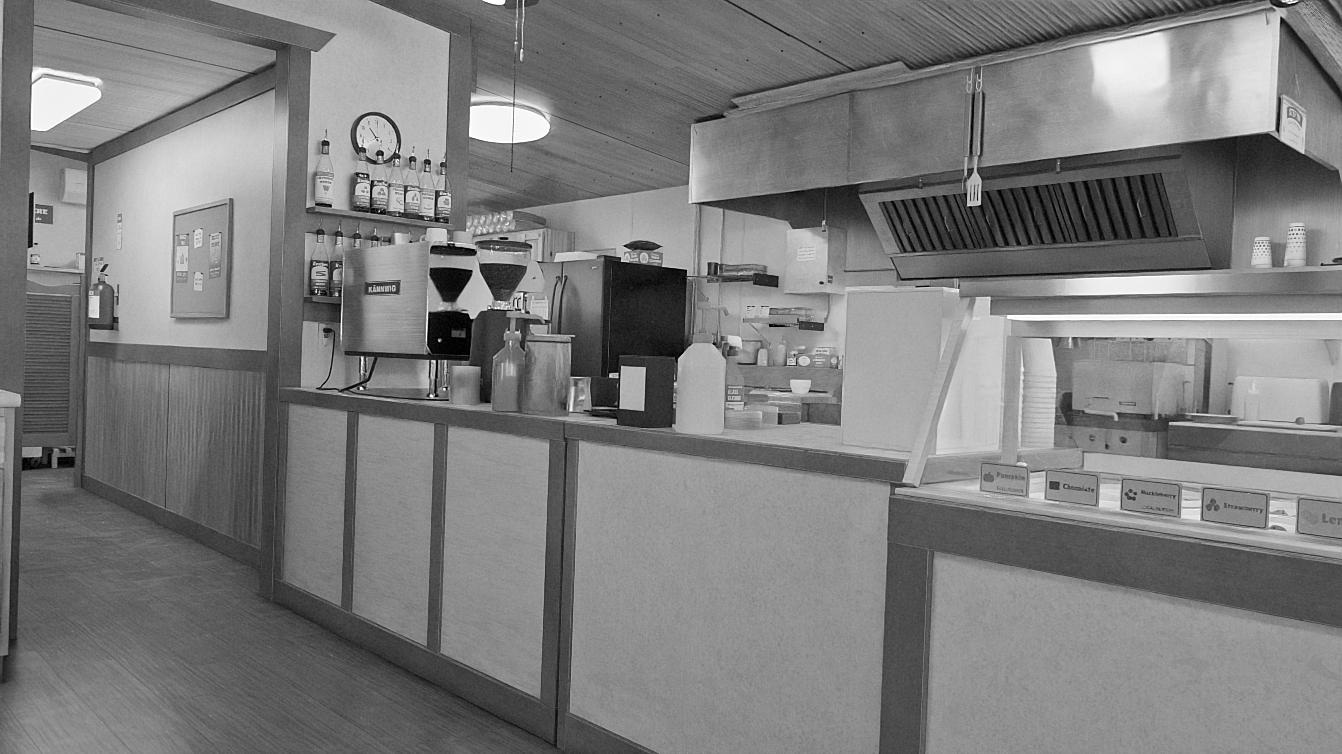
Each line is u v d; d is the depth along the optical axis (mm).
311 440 4001
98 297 6515
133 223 6426
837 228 6379
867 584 2036
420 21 4593
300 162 4216
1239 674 1430
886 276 6229
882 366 2242
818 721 2121
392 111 4517
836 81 4988
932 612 1794
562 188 8111
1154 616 1517
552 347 2942
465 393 3410
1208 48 3882
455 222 4742
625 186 7809
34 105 5376
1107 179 4607
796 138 5375
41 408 7020
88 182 7172
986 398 2277
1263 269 4482
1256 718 1414
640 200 7928
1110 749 1561
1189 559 1463
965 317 1967
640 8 4435
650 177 7432
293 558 4109
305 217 4240
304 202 4235
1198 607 1472
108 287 6557
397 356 3878
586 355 6824
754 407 5947
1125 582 1529
